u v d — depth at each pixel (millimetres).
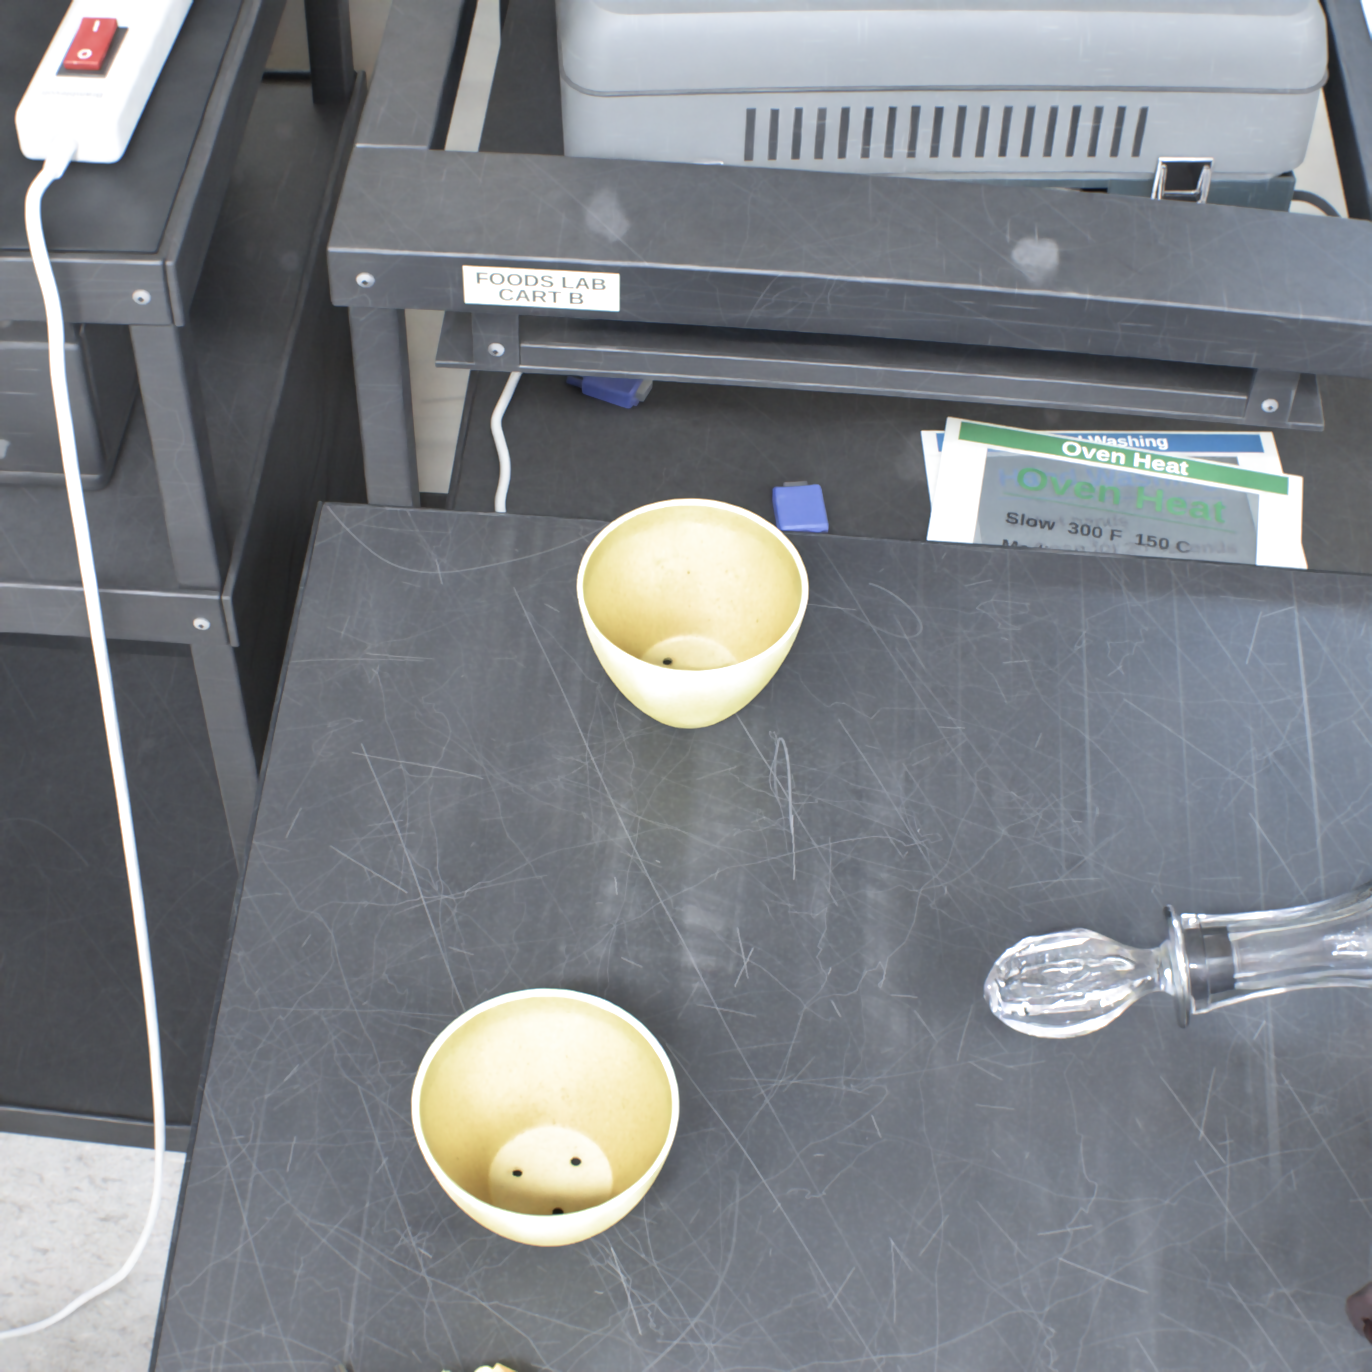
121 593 1311
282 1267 960
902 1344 946
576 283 1183
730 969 1052
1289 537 1721
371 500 1325
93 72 1160
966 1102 1014
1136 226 1199
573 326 1356
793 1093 1015
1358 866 1090
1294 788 1117
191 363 1200
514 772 1113
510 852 1087
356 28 1881
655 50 1194
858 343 1353
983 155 1258
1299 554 1711
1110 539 1715
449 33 1284
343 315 1671
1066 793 1113
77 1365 1858
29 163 1170
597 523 1206
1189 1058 1028
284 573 1530
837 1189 988
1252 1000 1046
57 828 1965
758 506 1730
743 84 1212
